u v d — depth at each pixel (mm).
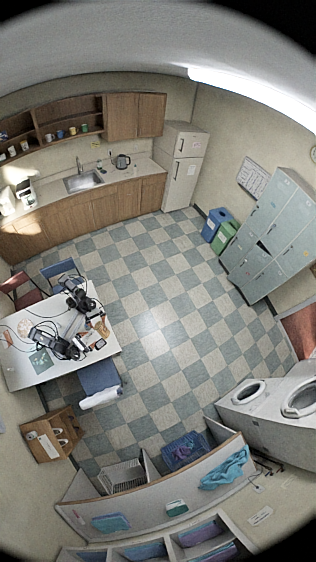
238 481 757
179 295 2512
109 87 1324
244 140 1566
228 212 2520
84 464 1489
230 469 758
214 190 2618
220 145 1972
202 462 911
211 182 2583
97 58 324
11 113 1107
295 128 836
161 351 2182
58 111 1393
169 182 2559
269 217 1526
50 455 994
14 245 2282
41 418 1291
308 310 2409
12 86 494
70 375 2019
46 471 957
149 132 1909
